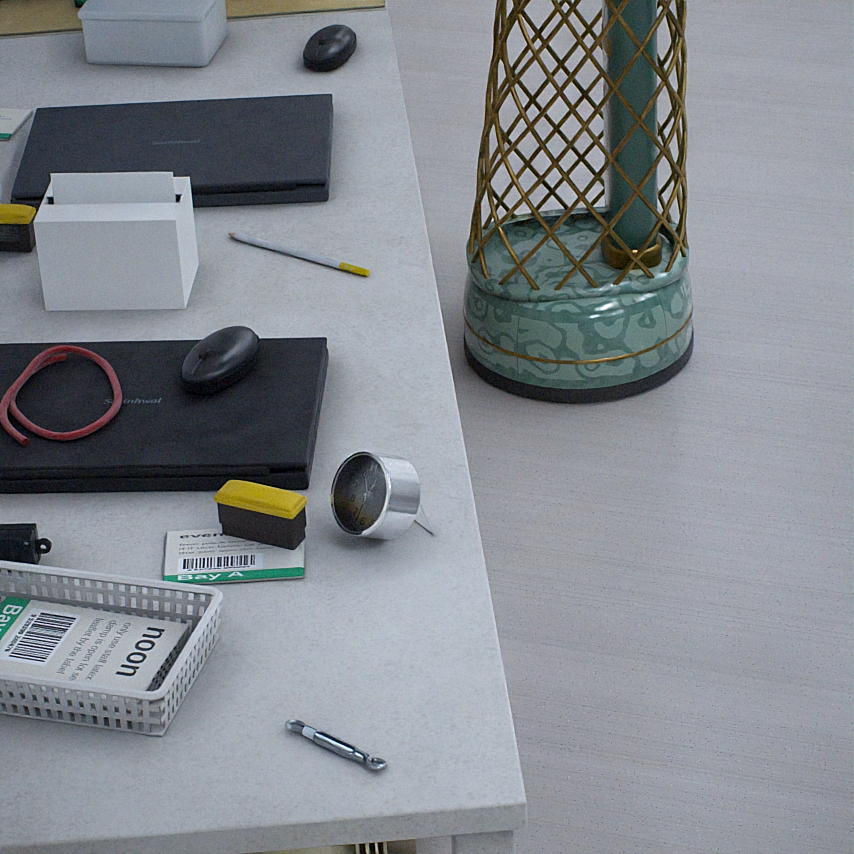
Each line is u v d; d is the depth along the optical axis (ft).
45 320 9.137
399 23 19.105
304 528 7.801
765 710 11.769
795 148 16.928
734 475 13.510
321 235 9.614
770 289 15.261
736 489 13.392
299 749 6.956
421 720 7.043
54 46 11.339
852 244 15.712
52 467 8.098
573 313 13.977
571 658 12.186
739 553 12.881
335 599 7.562
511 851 6.850
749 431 13.884
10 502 8.102
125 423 8.307
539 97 17.822
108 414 8.312
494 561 12.922
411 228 9.630
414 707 7.095
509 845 6.838
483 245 14.125
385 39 11.226
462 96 17.897
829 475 13.467
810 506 13.220
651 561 12.857
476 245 14.508
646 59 13.446
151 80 10.957
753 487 13.401
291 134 10.183
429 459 8.211
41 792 6.844
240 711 7.114
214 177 9.874
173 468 8.072
